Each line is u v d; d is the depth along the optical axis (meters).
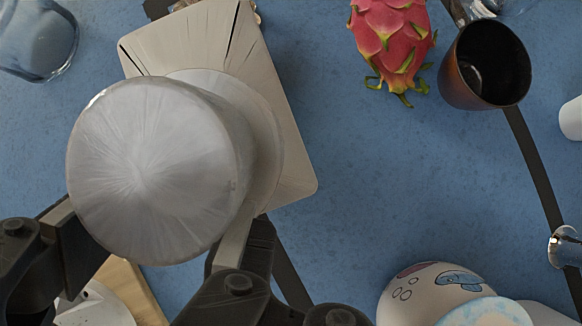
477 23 0.274
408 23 0.274
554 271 0.329
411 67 0.299
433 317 0.224
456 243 0.336
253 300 0.061
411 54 0.286
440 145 0.343
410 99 0.347
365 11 0.280
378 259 0.338
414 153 0.343
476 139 0.342
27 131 0.360
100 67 0.360
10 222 0.062
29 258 0.059
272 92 0.177
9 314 0.062
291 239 0.342
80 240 0.080
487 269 0.333
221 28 0.171
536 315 0.270
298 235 0.342
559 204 0.334
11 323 0.060
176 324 0.051
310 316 0.059
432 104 0.346
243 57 0.170
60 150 0.356
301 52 0.353
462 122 0.344
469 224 0.337
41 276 0.065
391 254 0.338
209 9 0.178
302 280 0.340
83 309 0.280
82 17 0.366
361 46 0.306
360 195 0.343
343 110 0.348
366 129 0.346
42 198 0.354
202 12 0.178
